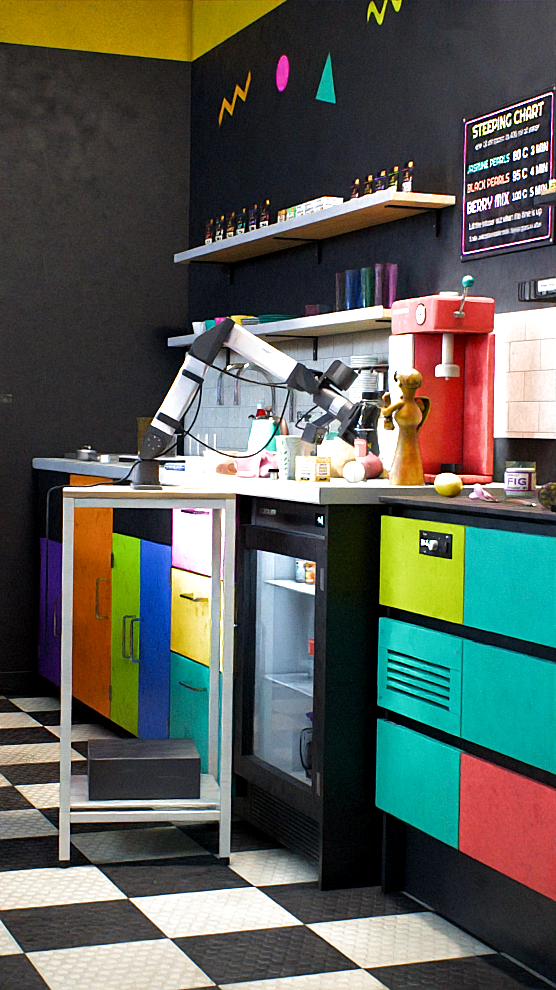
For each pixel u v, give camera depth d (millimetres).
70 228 6352
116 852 4025
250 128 5873
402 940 3367
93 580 5571
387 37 4799
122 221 6427
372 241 4896
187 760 3950
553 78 3928
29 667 6369
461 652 3319
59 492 6023
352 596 3711
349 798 3730
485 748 3253
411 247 4649
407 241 4673
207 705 4454
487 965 3218
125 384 6460
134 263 6452
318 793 3727
